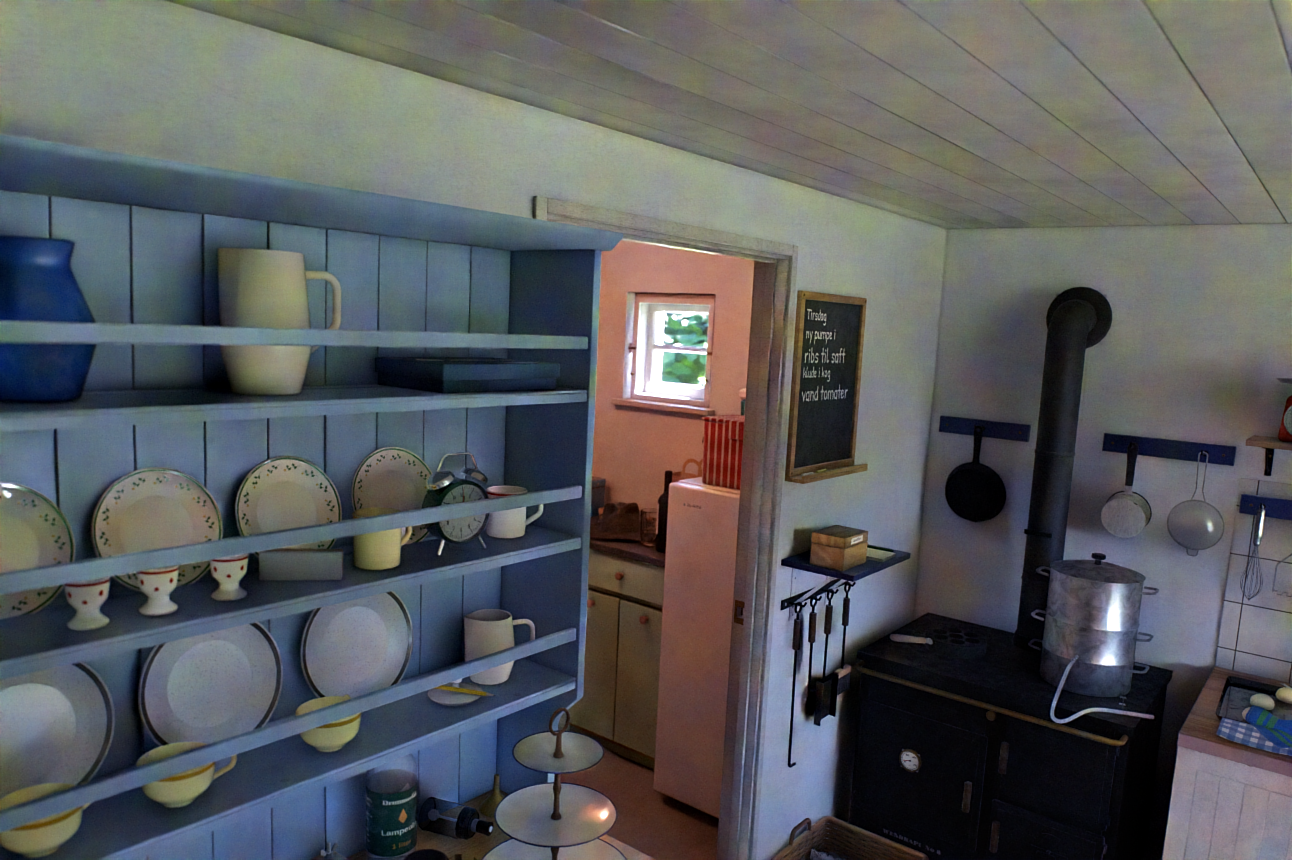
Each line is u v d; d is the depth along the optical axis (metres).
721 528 3.204
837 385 2.754
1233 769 2.266
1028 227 3.102
